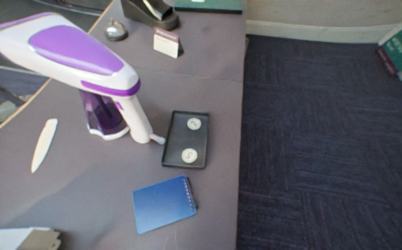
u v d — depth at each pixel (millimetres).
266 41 2370
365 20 2222
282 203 1353
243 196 1370
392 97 1914
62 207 462
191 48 798
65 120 591
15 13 2410
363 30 2276
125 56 758
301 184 1430
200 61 757
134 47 790
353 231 1287
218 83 695
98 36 821
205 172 515
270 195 1380
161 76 705
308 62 2179
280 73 2069
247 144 1595
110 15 910
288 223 1287
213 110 628
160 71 721
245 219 1291
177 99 649
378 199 1402
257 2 2176
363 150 1599
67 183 490
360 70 2120
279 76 2044
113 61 381
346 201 1379
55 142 550
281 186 1417
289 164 1512
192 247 424
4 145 544
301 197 1379
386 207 1380
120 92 383
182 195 474
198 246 425
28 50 371
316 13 2191
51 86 662
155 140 563
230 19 925
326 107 1833
